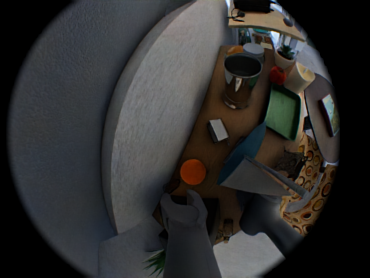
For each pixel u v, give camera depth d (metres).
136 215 0.255
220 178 0.193
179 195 0.311
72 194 0.077
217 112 0.261
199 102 0.283
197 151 0.293
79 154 0.122
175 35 0.095
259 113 0.171
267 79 0.140
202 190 0.257
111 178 0.121
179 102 0.195
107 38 0.064
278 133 0.120
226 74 0.131
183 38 0.110
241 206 0.146
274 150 0.133
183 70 0.158
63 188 0.054
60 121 0.057
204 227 0.068
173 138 0.239
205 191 0.249
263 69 0.142
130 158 0.145
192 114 0.274
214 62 0.262
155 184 0.267
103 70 0.119
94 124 0.173
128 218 0.214
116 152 0.117
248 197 0.122
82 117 0.114
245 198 0.132
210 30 0.148
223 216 0.184
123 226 0.205
